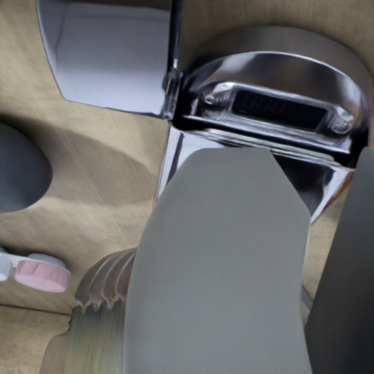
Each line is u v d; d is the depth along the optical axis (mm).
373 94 157
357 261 108
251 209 85
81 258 339
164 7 113
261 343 61
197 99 153
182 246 75
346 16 134
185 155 163
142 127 195
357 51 143
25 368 470
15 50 169
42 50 167
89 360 243
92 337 247
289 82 139
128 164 221
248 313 65
